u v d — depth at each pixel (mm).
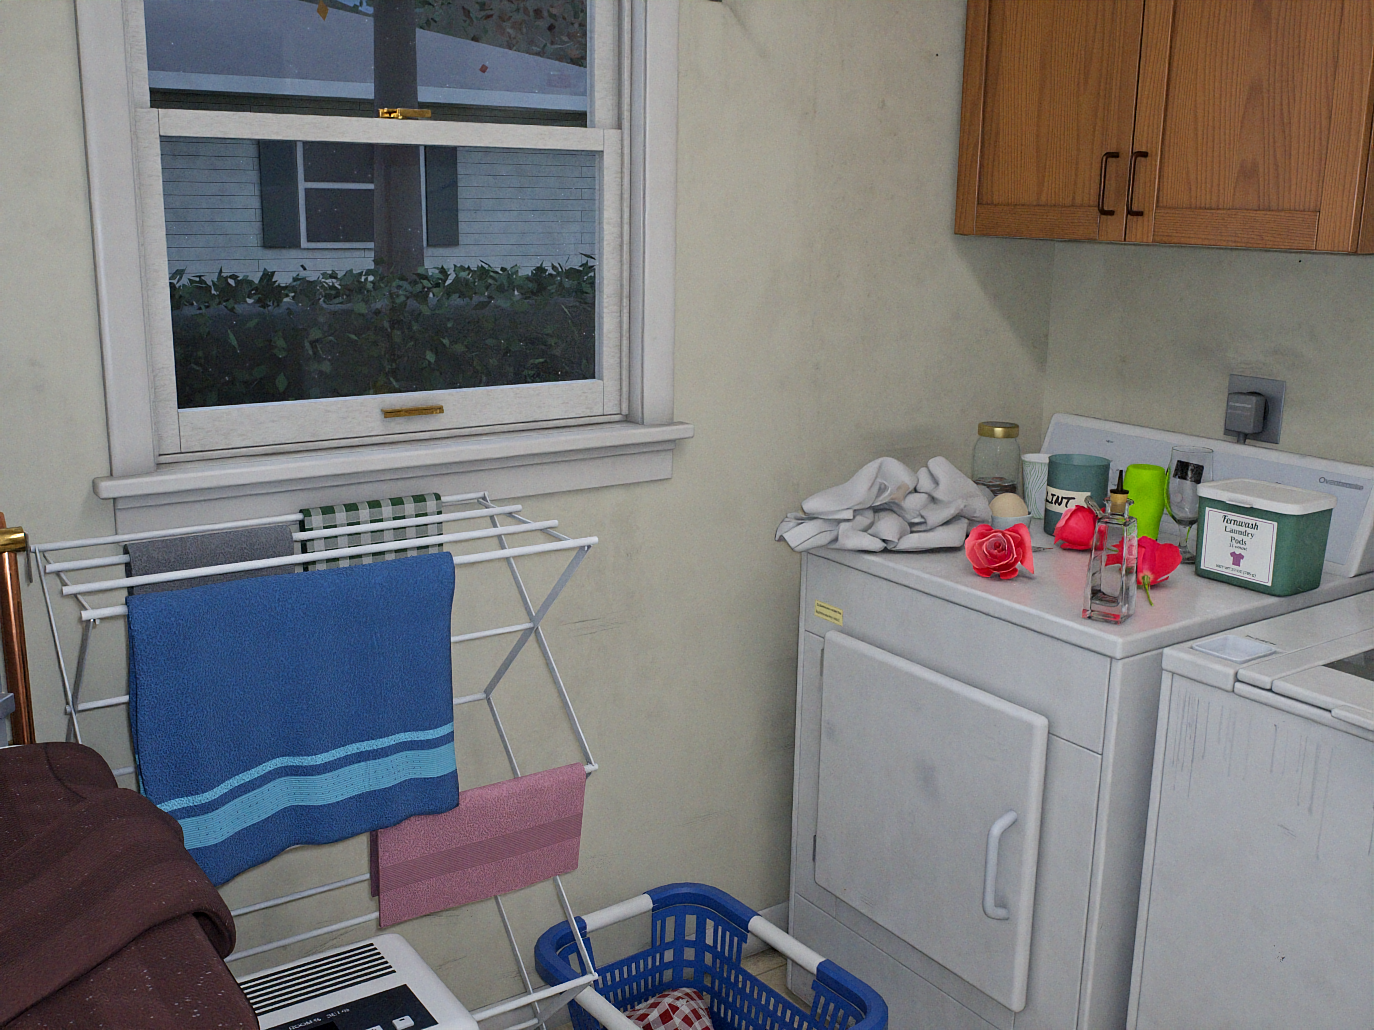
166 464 1924
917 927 2168
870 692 2200
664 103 2211
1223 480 2128
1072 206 2367
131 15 1822
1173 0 2156
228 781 1603
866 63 2450
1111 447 2533
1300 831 1638
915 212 2586
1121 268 2692
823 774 2328
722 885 2640
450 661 1743
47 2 1694
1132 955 1967
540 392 2254
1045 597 1988
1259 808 1682
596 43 2223
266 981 1607
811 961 2260
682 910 2478
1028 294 2807
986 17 2479
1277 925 1678
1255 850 1693
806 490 2566
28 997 762
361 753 1699
